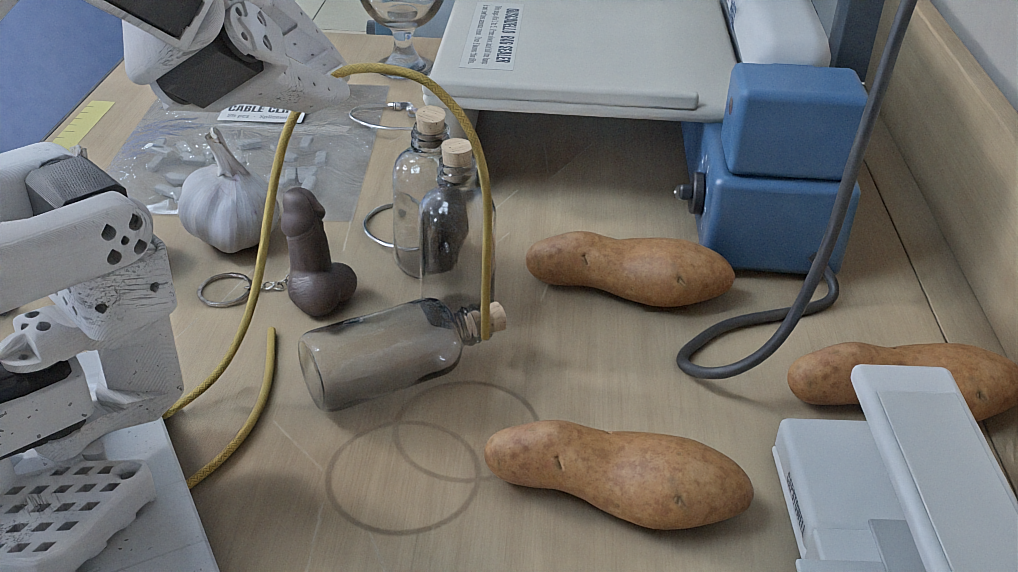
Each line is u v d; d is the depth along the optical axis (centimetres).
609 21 70.8
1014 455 46.9
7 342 37.4
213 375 47.6
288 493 43.7
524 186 66.2
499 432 43.5
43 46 154.9
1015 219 52.8
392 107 74.6
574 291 56.6
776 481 45.1
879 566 37.9
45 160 37.2
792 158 53.8
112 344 39.0
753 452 46.6
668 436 42.9
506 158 69.3
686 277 53.7
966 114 60.0
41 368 37.5
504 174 67.4
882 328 54.6
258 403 47.7
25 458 40.2
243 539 41.6
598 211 63.8
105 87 76.8
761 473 45.5
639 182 67.0
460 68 63.4
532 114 75.0
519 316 54.6
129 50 35.9
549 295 56.3
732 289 57.2
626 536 42.3
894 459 38.0
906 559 38.3
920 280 58.5
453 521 42.7
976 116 58.6
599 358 51.9
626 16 71.7
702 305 55.9
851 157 41.8
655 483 41.2
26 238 32.7
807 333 54.1
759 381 50.7
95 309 36.7
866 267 59.5
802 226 55.7
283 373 50.2
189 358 51.0
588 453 42.2
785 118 52.5
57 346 37.6
